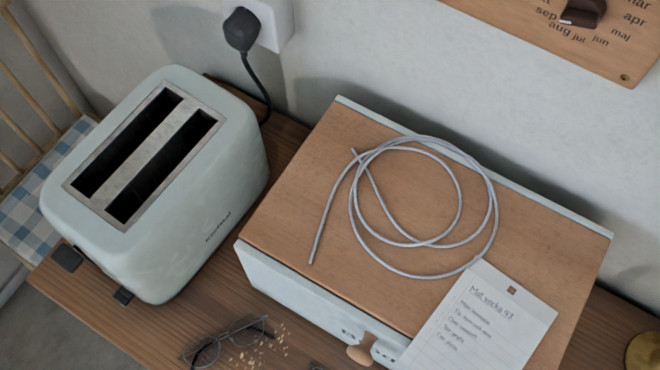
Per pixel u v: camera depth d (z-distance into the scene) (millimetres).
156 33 973
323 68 769
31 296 1678
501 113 639
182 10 856
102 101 1499
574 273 628
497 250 640
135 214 648
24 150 1452
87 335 1630
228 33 685
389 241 642
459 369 585
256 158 767
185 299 798
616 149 582
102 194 659
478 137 700
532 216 657
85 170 676
